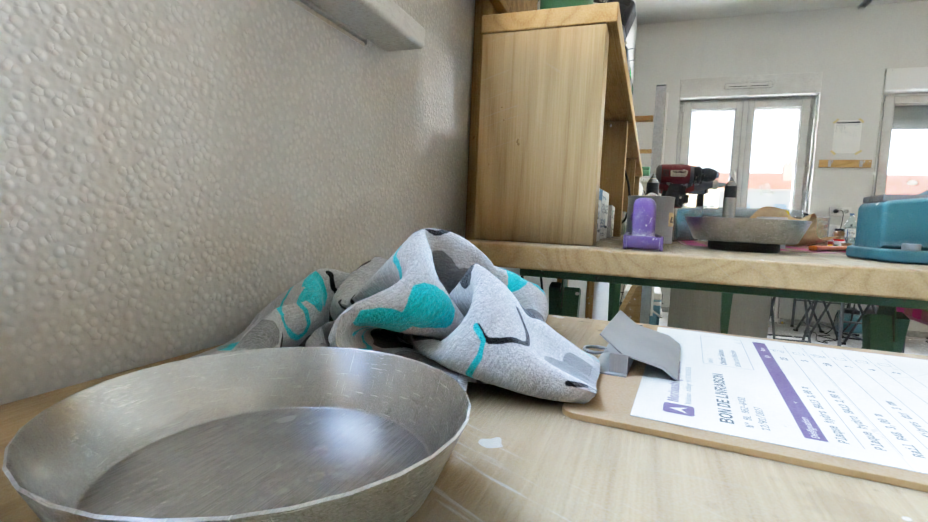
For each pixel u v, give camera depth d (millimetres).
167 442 150
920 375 298
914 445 197
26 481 100
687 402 234
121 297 261
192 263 301
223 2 309
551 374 221
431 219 624
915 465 180
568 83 575
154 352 281
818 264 449
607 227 939
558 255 528
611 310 2247
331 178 425
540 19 580
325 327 277
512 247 545
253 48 334
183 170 291
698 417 216
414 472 104
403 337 291
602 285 3142
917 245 501
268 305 336
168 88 278
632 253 503
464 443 188
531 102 591
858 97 4383
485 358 226
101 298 252
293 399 182
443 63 626
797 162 4639
